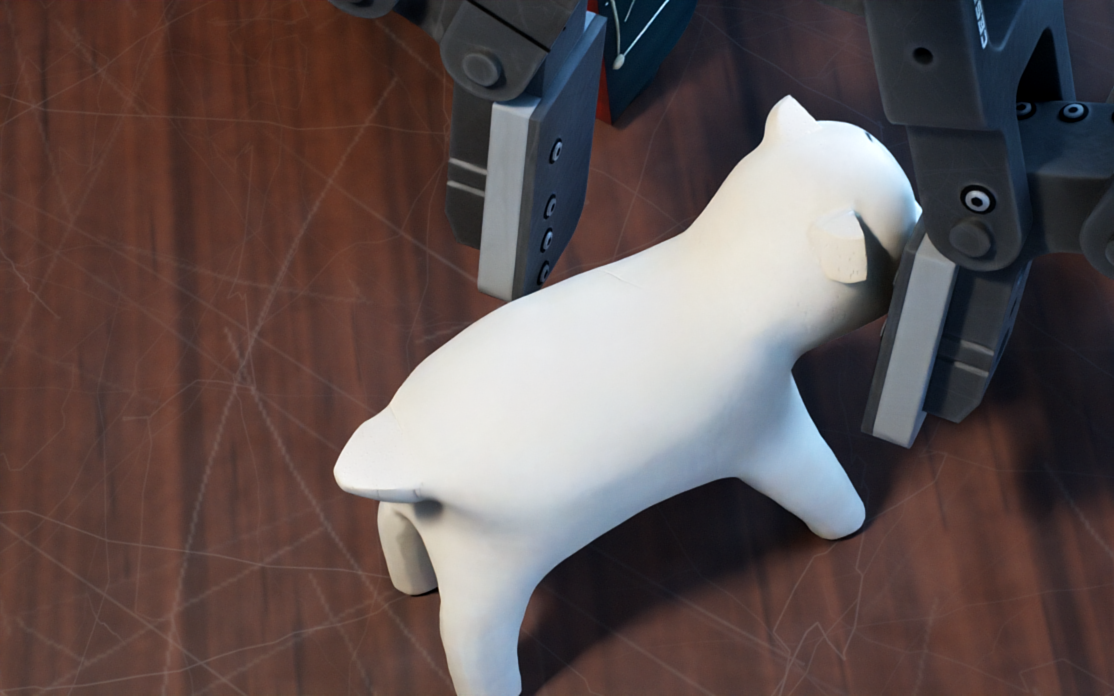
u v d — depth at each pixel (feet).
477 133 1.252
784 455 1.334
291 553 1.447
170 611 1.437
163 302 1.524
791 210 1.234
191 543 1.454
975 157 1.127
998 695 1.382
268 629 1.428
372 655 1.417
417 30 1.596
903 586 1.413
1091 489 1.430
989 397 1.459
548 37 1.173
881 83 1.098
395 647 1.418
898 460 1.446
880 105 1.549
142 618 1.436
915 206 1.262
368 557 1.443
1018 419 1.452
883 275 1.251
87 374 1.506
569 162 1.286
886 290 1.262
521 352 1.249
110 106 1.587
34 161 1.574
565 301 1.265
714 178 1.535
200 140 1.572
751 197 1.245
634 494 1.279
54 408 1.498
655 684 1.398
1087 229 1.130
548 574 1.431
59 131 1.582
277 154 1.564
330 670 1.415
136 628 1.434
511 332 1.257
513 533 1.271
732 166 1.537
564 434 1.241
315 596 1.435
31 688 1.422
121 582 1.447
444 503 1.257
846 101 1.552
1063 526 1.422
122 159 1.570
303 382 1.494
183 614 1.435
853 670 1.394
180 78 1.593
